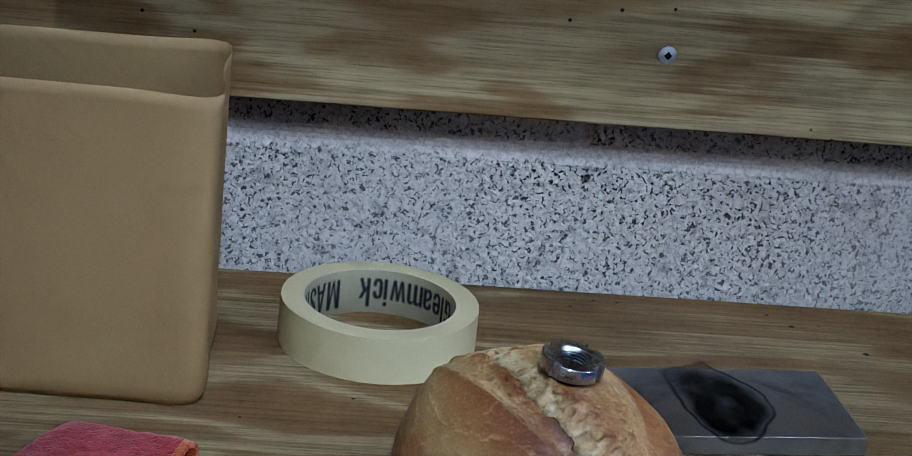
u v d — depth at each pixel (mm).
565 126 1199
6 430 1002
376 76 1149
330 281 1150
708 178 1215
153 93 985
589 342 1160
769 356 1167
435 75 1151
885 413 1116
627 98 1164
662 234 1225
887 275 1245
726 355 1163
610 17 1147
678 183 1215
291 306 1104
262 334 1127
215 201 1009
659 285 1237
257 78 1145
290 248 1212
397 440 957
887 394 1138
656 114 1168
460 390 923
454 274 1225
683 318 1203
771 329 1201
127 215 1006
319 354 1090
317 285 1143
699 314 1210
